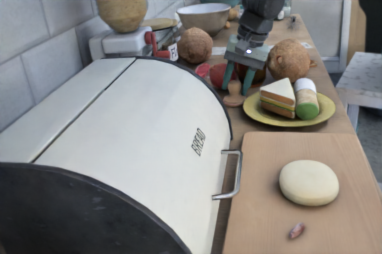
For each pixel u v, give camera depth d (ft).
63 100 1.655
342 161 1.920
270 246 1.442
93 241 1.254
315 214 1.579
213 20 4.633
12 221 1.292
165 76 1.994
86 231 1.234
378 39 7.809
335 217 1.547
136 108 1.609
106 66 2.078
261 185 1.809
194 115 1.840
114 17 2.431
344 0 10.295
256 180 1.851
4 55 1.840
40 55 2.157
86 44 2.740
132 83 1.828
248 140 2.223
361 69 4.038
